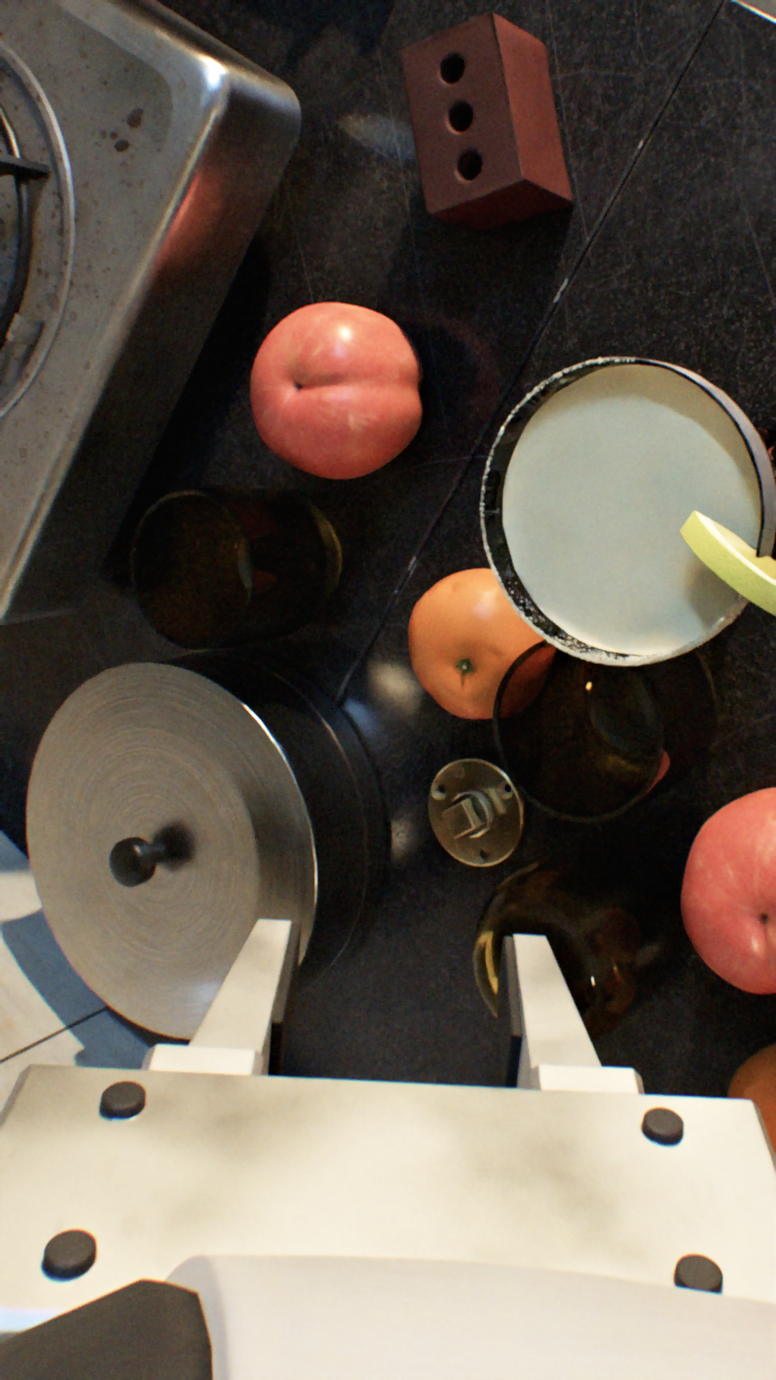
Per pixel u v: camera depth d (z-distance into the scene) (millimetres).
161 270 616
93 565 710
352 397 588
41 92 631
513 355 625
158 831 655
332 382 590
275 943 251
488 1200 171
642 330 593
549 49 606
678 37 577
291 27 672
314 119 669
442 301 641
